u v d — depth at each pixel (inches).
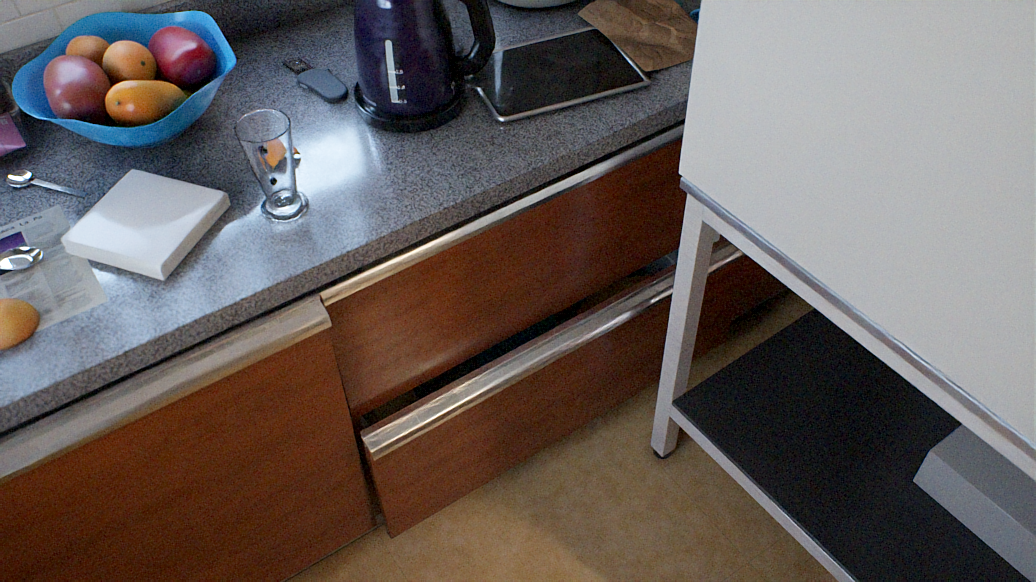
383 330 59.11
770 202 52.96
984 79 38.38
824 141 47.35
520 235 61.24
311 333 52.20
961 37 38.36
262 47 65.75
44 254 51.82
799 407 74.58
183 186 54.16
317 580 74.64
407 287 57.88
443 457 69.54
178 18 60.23
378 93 57.71
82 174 56.48
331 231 52.93
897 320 48.93
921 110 41.63
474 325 64.49
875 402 74.86
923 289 46.43
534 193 58.66
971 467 65.83
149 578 60.10
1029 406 44.30
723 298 80.18
